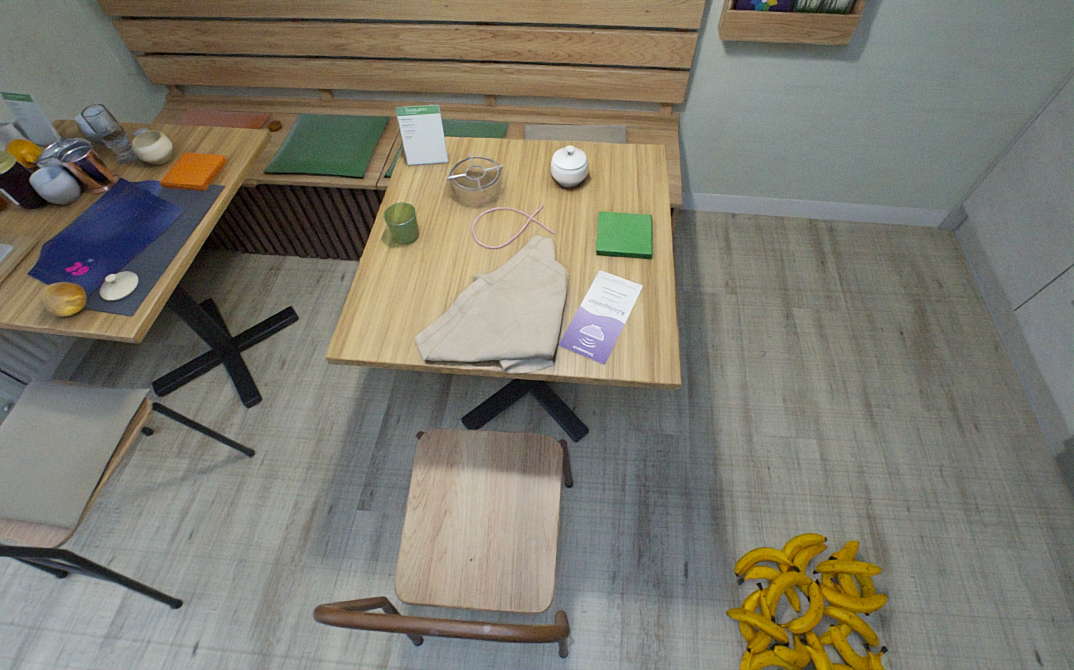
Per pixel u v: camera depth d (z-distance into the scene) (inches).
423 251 46.67
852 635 53.64
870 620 54.33
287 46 70.68
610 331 41.34
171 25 69.97
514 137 73.17
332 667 53.58
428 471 46.89
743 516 60.73
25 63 64.79
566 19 63.41
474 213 49.11
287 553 60.00
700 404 68.83
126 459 66.95
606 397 69.86
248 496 63.84
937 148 73.41
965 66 63.62
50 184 49.30
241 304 80.52
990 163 74.27
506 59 68.68
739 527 60.06
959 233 83.12
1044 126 65.45
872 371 70.63
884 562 57.39
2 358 61.98
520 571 42.03
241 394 69.93
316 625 55.79
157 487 64.77
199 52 72.93
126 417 49.73
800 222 86.35
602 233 46.35
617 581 57.36
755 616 52.30
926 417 66.68
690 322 76.04
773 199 84.72
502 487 45.89
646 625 54.88
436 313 42.86
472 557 42.73
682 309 77.35
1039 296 64.37
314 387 72.05
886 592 55.73
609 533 60.22
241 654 54.43
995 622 53.74
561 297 42.48
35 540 44.38
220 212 51.45
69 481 45.72
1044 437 64.62
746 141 76.58
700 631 54.38
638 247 45.31
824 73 66.69
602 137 70.23
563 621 30.96
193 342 76.85
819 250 82.86
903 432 65.67
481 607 40.65
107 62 75.99
